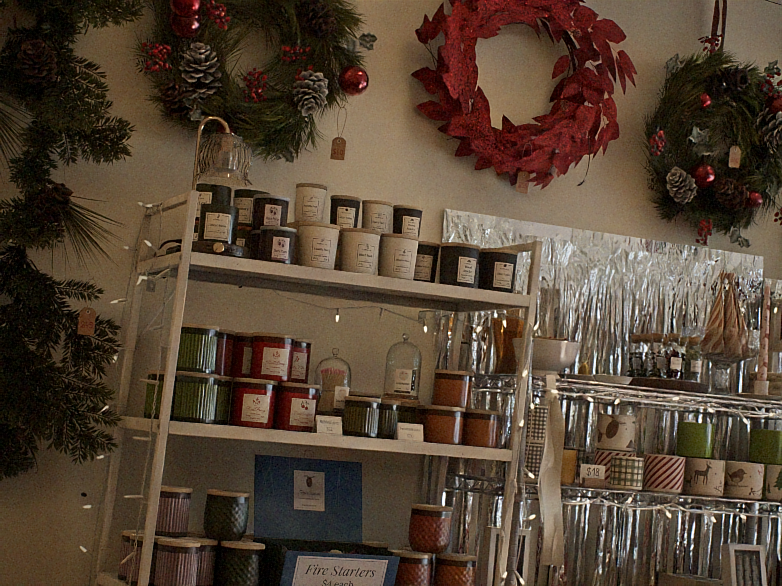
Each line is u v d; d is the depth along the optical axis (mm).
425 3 3738
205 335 3091
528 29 3849
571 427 3828
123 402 3300
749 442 3832
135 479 3399
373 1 3684
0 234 3212
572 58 3829
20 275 3251
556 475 3340
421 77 3664
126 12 3225
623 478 3460
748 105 4010
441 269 3276
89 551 3351
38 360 3185
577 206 3880
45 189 3317
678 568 3927
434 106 3689
